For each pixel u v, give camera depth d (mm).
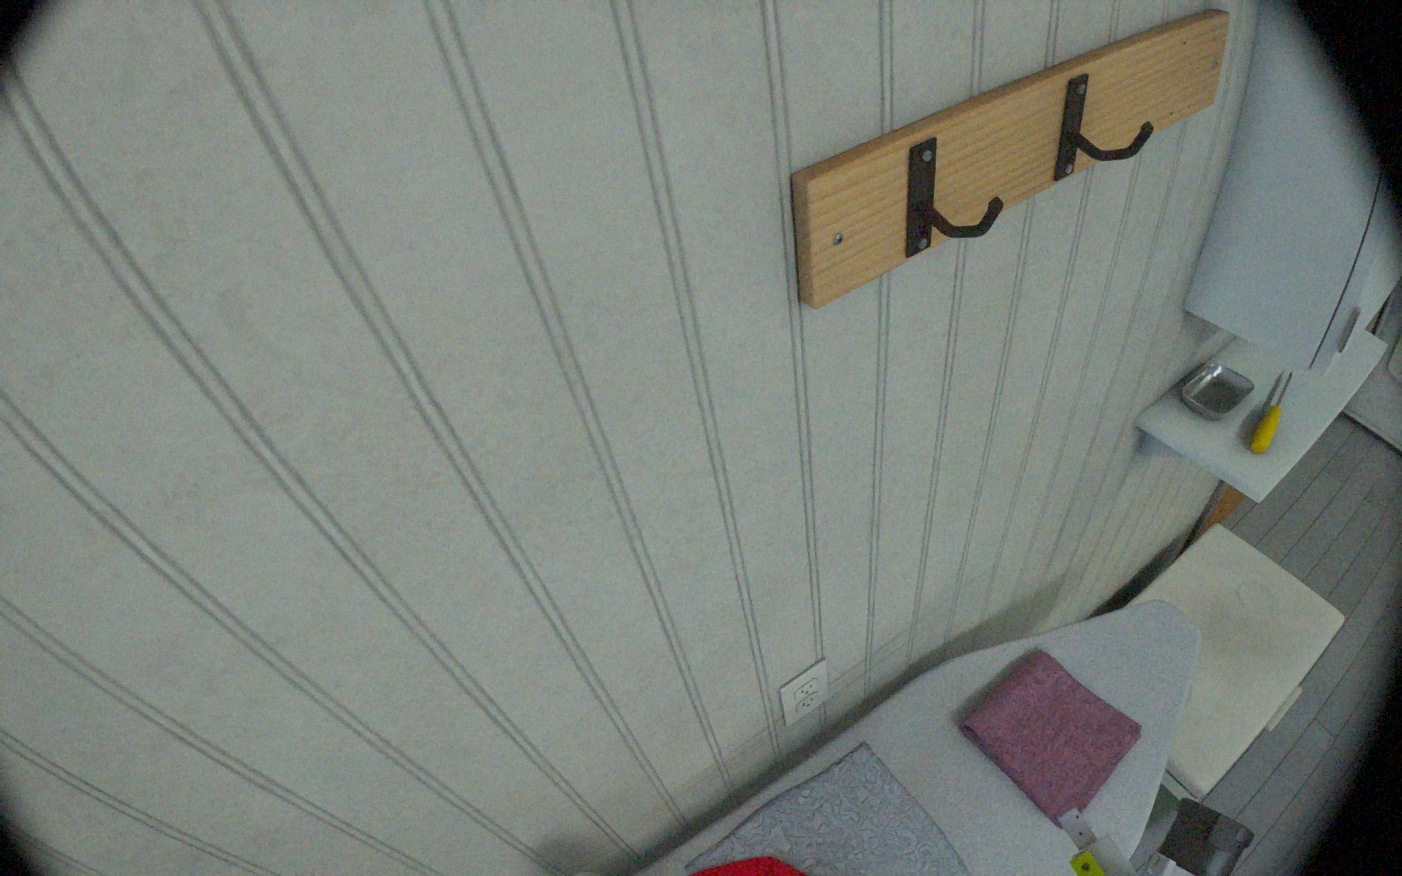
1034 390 705
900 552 754
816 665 804
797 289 445
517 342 361
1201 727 1218
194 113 233
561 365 384
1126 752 813
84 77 206
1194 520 1615
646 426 445
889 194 414
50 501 278
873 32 362
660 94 324
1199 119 589
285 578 368
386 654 441
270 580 364
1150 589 1450
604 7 288
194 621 352
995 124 426
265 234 270
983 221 387
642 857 899
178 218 249
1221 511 1942
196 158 241
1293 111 572
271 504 339
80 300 245
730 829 868
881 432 594
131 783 388
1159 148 578
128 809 398
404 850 590
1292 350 696
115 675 342
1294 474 1964
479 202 310
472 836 635
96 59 205
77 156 218
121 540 306
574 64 296
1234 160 659
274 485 335
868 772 883
